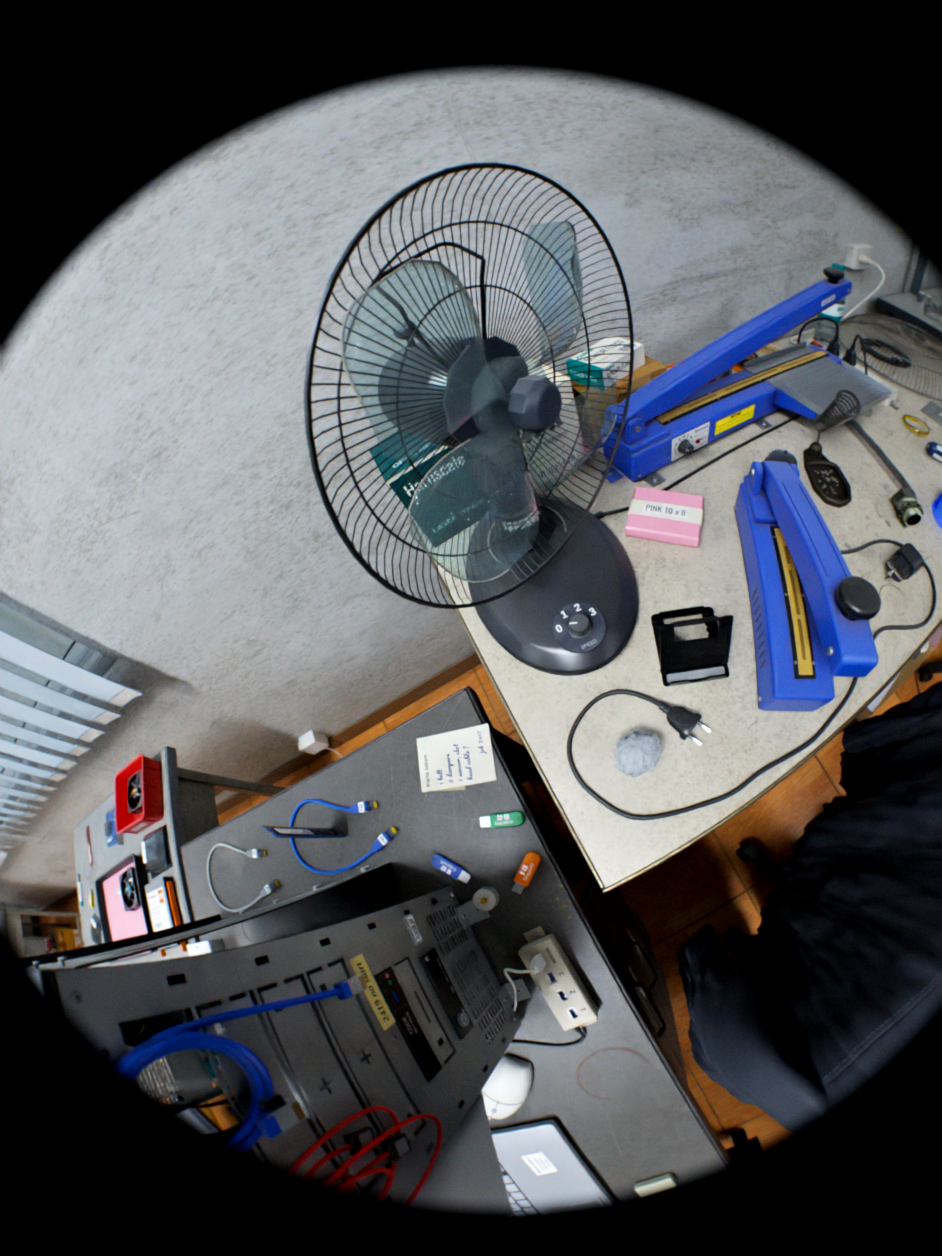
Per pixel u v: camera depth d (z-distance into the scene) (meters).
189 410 0.408
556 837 1.083
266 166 0.199
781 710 0.385
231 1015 0.112
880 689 0.356
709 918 0.847
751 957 0.354
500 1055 0.256
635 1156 0.198
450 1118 0.157
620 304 0.547
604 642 0.471
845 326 0.628
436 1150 0.118
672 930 0.865
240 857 0.529
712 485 0.548
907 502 0.387
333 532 0.719
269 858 0.513
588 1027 0.309
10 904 1.351
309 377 0.171
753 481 0.425
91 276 0.187
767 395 0.520
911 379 0.501
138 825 0.591
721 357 0.452
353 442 0.592
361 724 1.369
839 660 0.244
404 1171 0.097
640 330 0.606
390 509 0.740
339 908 0.452
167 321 0.296
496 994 0.333
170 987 0.101
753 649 0.436
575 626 0.462
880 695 0.610
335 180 0.251
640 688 0.464
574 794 0.437
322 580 0.800
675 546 0.526
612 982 0.329
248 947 0.158
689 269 0.506
